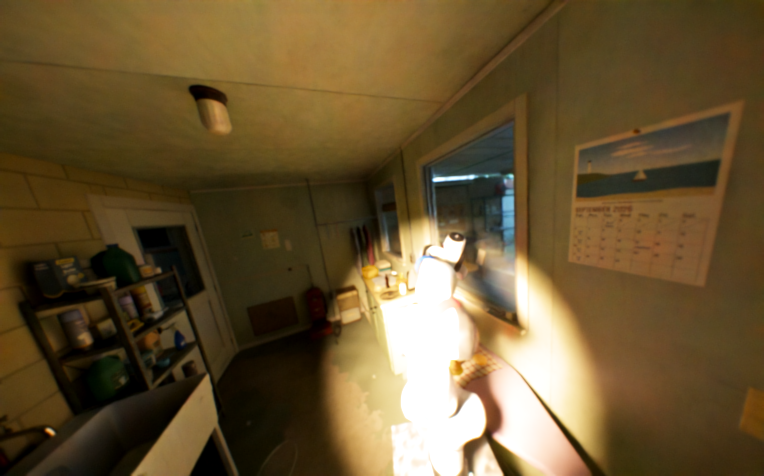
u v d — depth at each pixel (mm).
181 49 570
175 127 965
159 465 819
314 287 3008
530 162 728
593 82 535
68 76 609
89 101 723
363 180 3084
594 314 628
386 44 645
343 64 706
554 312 745
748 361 399
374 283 2239
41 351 978
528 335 869
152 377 1221
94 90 676
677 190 440
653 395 536
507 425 699
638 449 587
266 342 2828
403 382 1883
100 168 1339
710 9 371
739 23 349
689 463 498
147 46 548
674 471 525
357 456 1354
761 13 332
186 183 1993
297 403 1810
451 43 676
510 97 753
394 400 1717
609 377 621
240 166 1685
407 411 576
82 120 823
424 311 460
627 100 485
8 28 462
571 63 570
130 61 586
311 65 691
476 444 744
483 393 824
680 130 423
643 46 449
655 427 544
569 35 563
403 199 1894
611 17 485
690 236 435
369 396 1785
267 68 679
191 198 2339
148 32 512
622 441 620
